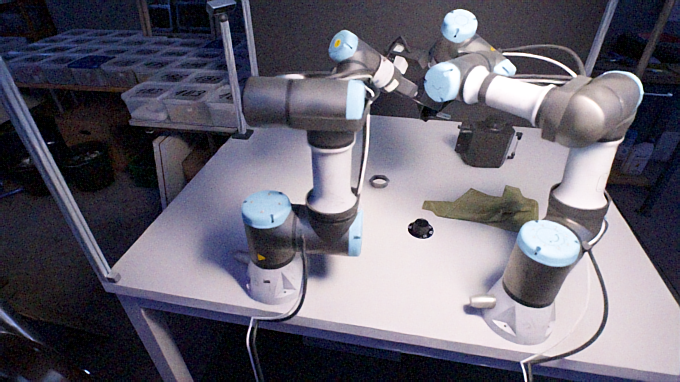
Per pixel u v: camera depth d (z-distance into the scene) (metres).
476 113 1.374
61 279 1.924
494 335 0.685
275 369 1.296
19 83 2.186
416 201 1.013
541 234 0.604
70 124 2.581
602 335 0.683
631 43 2.048
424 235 0.899
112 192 2.544
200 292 0.768
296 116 0.528
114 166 2.745
